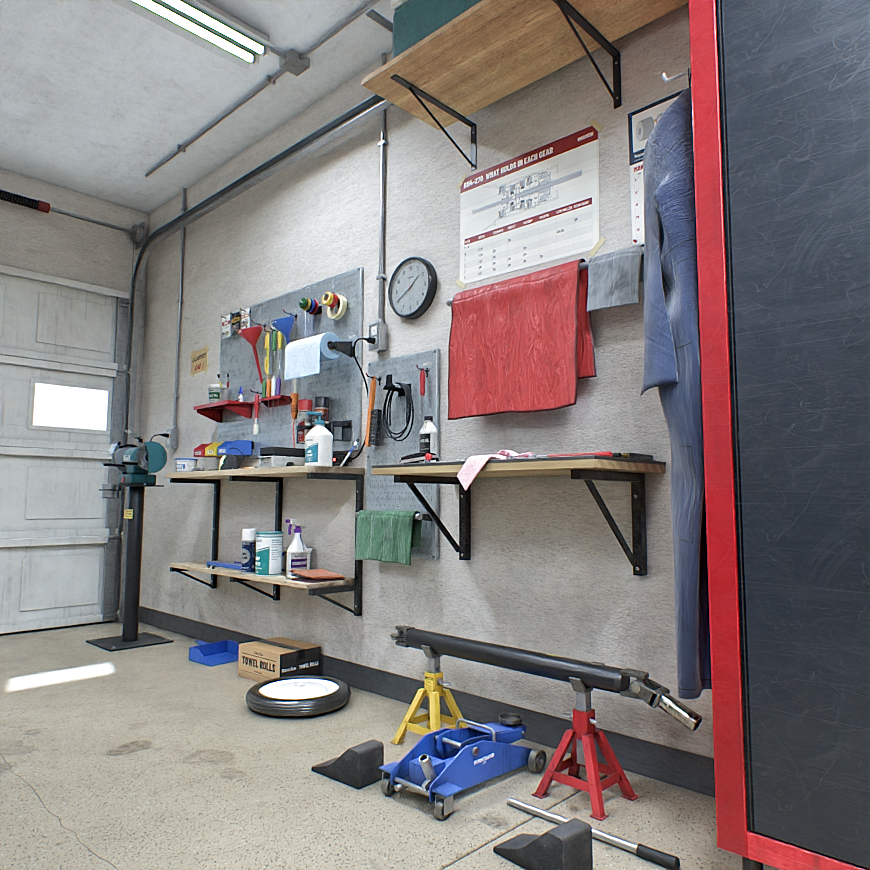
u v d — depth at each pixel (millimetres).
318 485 3125
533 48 2159
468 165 2610
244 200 3794
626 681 1758
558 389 2127
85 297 4339
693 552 1485
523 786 1870
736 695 1345
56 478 4142
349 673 2873
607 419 2114
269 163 3444
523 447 2330
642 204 2082
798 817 1255
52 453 4109
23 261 4117
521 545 2306
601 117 2209
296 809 1724
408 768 1829
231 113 3468
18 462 4006
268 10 2735
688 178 1557
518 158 2437
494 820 1670
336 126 3093
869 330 1233
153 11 2650
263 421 3458
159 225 4570
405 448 2711
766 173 1379
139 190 4341
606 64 2211
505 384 2285
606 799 1791
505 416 2395
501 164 2491
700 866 1465
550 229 2316
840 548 1239
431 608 2575
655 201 1577
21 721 2390
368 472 2858
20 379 4035
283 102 3369
